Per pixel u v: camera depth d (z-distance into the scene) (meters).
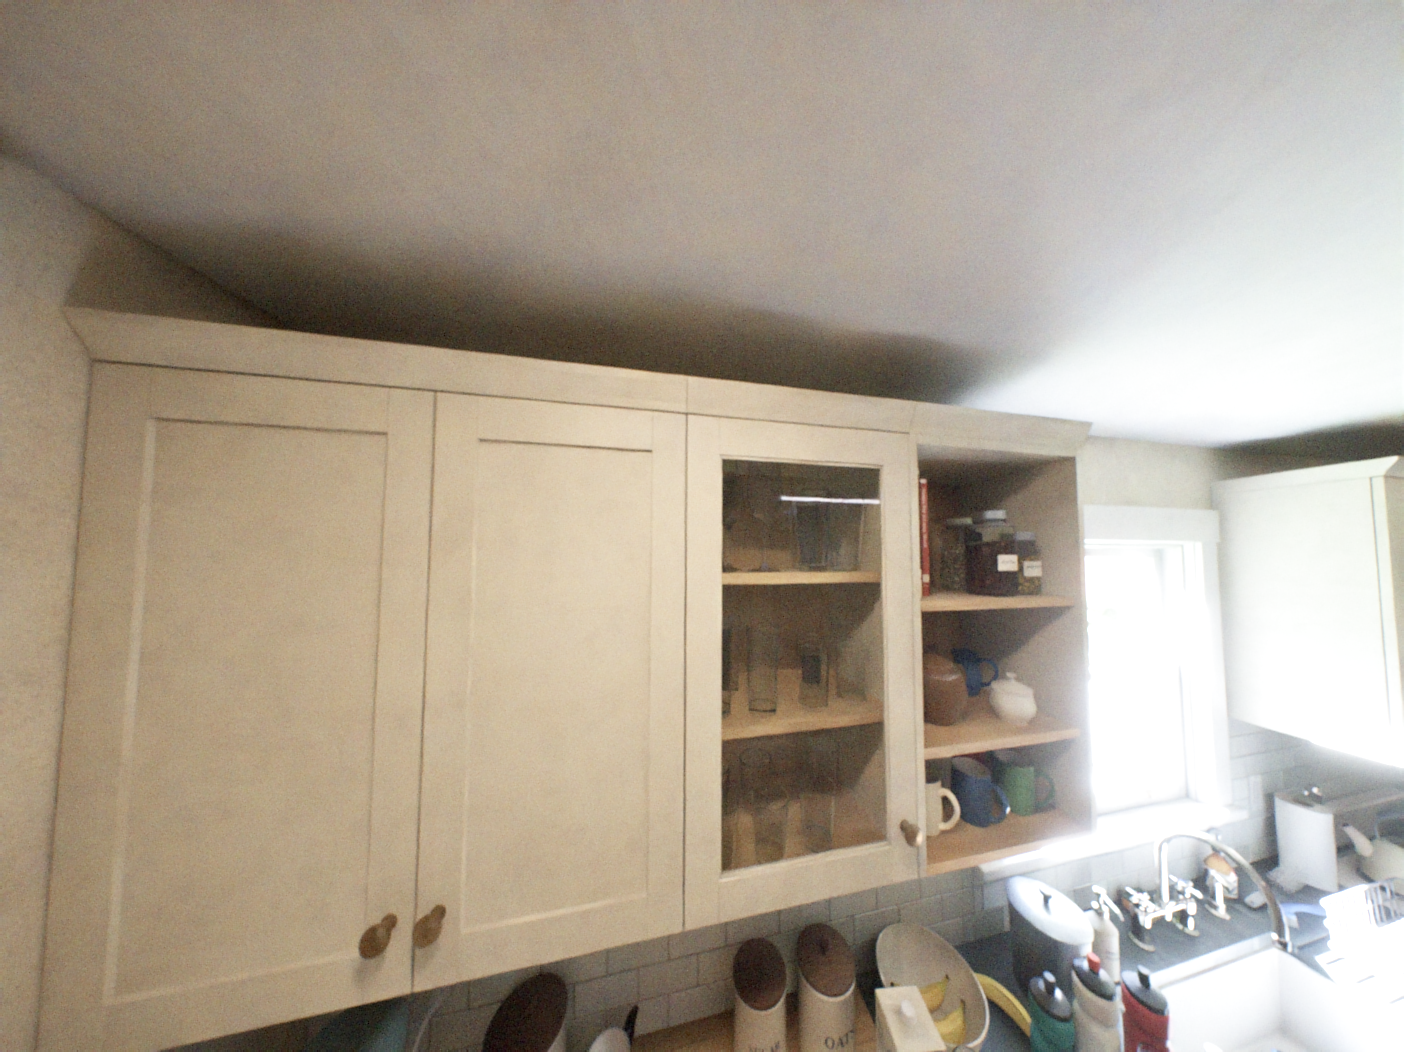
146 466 0.433
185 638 0.439
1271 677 1.197
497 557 0.518
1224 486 1.302
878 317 0.622
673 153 0.370
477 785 0.500
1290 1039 1.011
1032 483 0.852
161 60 0.301
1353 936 1.012
